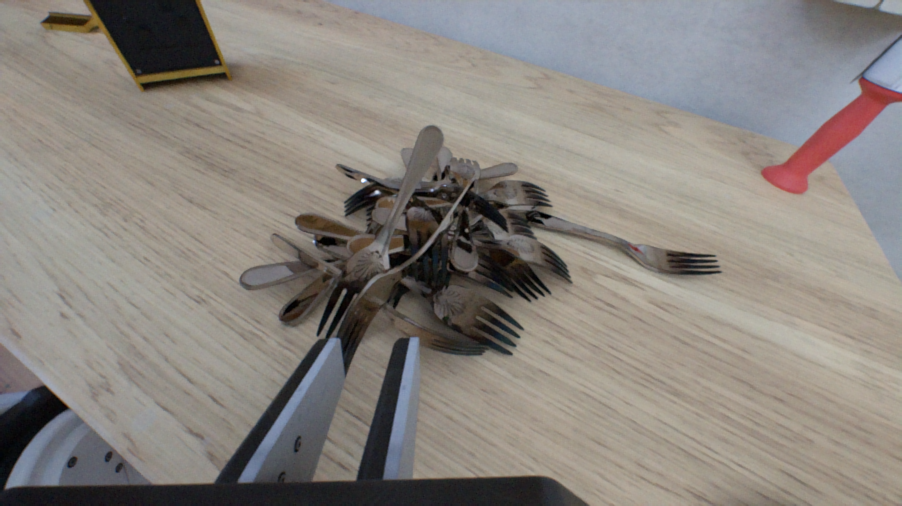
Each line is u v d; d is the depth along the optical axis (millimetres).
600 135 402
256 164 295
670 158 384
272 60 441
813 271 282
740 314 242
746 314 243
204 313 198
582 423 180
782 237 309
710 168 379
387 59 485
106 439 153
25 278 200
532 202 271
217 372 177
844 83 399
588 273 253
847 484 174
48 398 276
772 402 200
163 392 168
